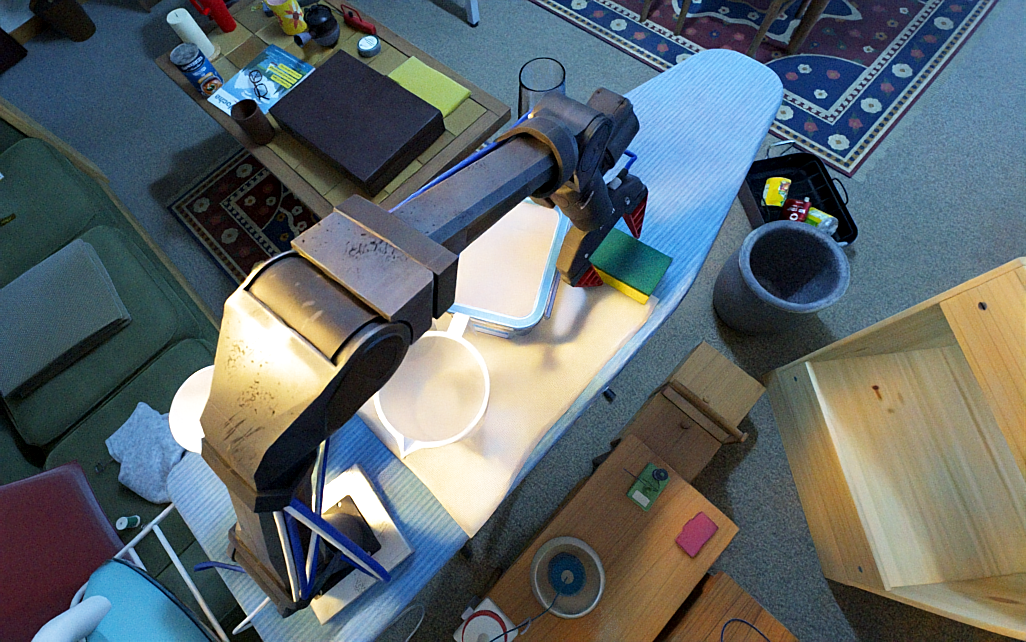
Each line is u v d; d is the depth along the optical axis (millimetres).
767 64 1829
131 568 558
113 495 1059
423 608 1249
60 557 884
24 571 832
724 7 1962
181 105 2113
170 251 1824
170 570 822
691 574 773
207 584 796
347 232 253
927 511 1061
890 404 1150
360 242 249
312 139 1158
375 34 1375
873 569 1026
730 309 1355
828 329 1442
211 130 2036
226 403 237
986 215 1518
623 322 595
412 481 555
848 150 1652
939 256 1486
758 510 1286
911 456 1104
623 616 762
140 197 1942
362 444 577
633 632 753
